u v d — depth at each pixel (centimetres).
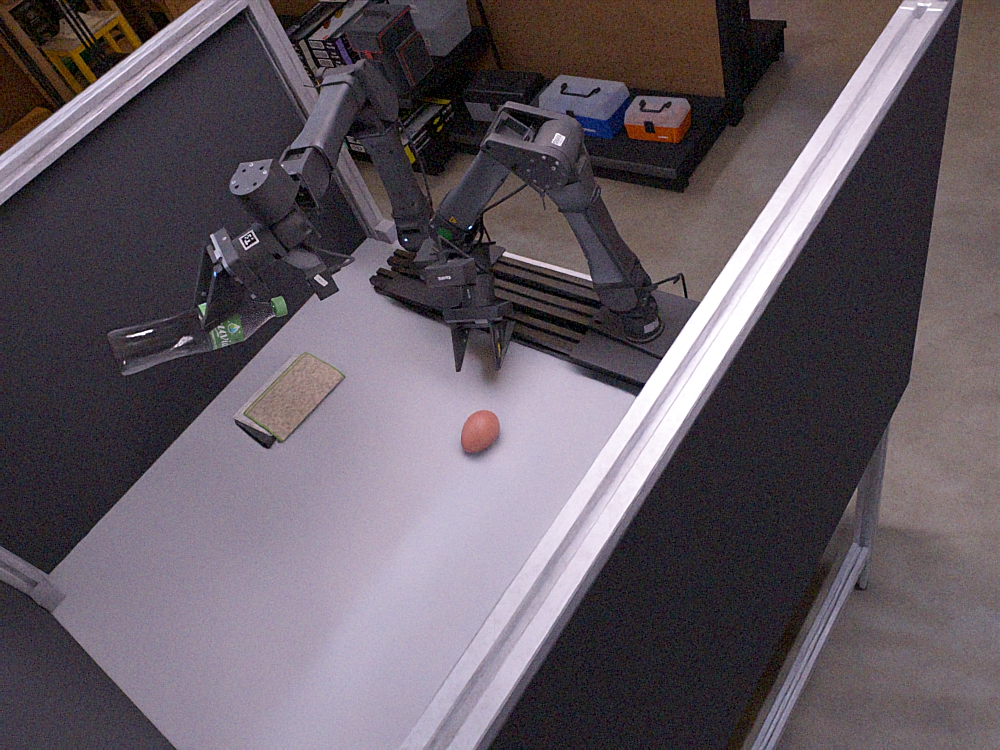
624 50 279.5
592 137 279.0
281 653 120.0
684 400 53.0
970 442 180.9
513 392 138.5
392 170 136.8
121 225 135.6
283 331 168.6
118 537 145.5
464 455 133.1
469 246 125.8
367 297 167.2
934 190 88.7
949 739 146.4
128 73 124.8
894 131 68.1
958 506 172.7
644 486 49.9
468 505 126.5
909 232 85.2
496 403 138.1
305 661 117.9
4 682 87.3
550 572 49.1
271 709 114.6
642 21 265.8
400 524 128.2
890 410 111.1
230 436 153.3
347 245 176.7
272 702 115.3
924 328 203.5
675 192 265.7
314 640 119.6
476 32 308.2
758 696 161.2
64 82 453.1
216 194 147.8
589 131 277.6
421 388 145.8
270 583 128.7
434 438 137.4
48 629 126.3
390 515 130.0
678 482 53.0
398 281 159.9
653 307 126.9
